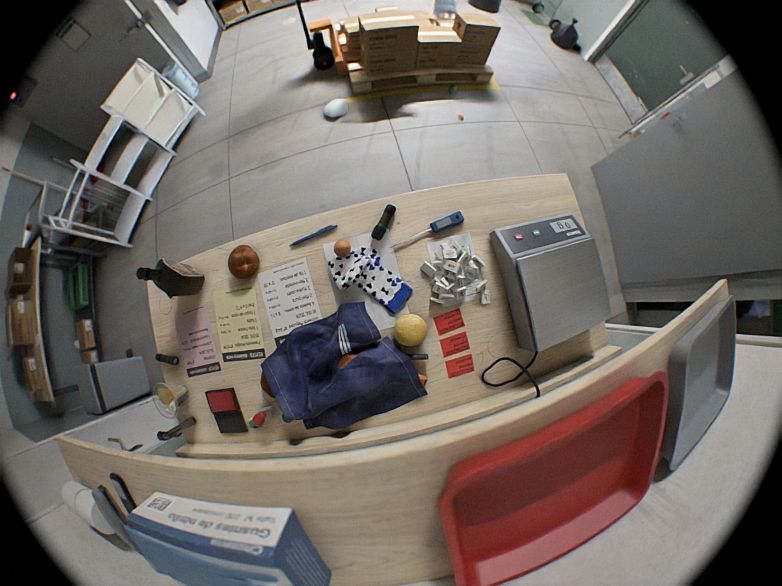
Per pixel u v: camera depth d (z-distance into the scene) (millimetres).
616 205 1438
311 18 1678
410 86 1631
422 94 1628
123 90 869
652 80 1035
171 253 1581
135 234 1588
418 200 661
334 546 182
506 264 600
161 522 131
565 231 586
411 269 654
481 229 658
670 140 741
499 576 147
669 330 192
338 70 1526
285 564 127
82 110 931
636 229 1286
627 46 1041
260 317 649
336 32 1521
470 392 643
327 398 585
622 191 1334
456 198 661
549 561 141
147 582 104
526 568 144
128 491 179
